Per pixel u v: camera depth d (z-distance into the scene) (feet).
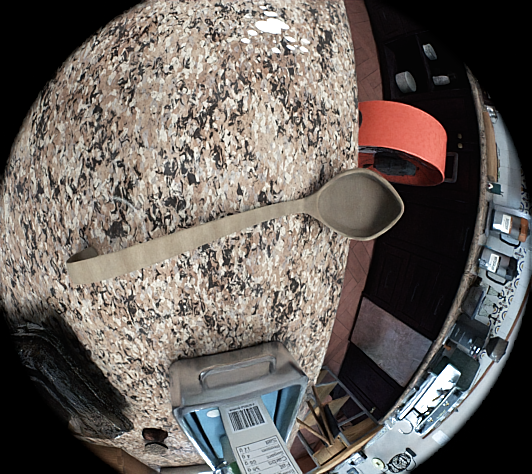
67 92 0.301
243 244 0.679
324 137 0.681
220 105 0.521
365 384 5.455
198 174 0.561
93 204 0.457
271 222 0.696
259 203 0.660
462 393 2.448
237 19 0.421
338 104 0.662
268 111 0.579
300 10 0.466
